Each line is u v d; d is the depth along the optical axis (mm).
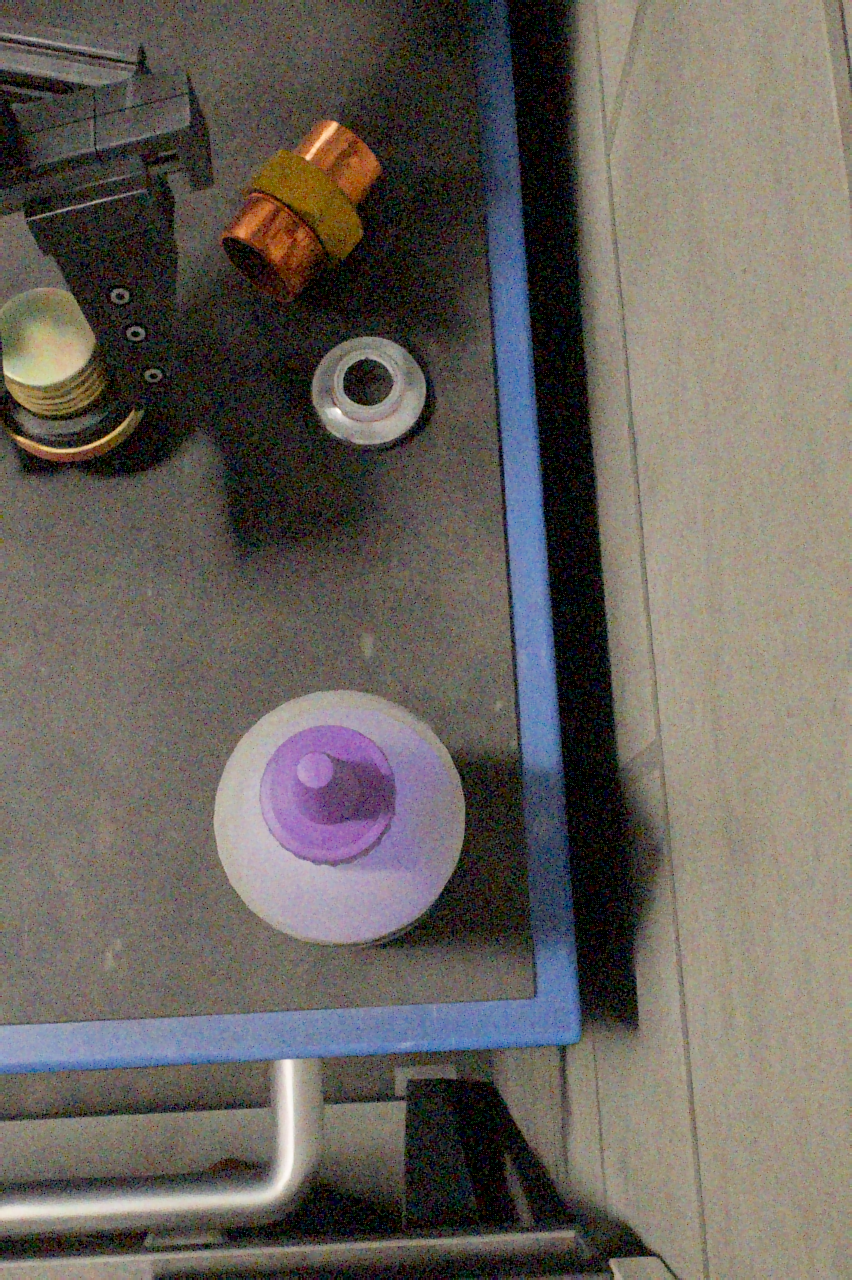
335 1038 413
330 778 236
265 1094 1343
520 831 425
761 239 268
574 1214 678
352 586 442
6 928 417
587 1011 591
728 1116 331
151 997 413
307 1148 483
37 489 449
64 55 466
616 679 471
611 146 432
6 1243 1139
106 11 490
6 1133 1158
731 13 282
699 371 326
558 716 438
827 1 223
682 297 340
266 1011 412
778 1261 290
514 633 442
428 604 441
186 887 420
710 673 329
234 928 418
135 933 417
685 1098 383
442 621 440
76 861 422
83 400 417
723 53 290
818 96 230
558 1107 731
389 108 482
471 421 455
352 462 452
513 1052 1049
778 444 263
